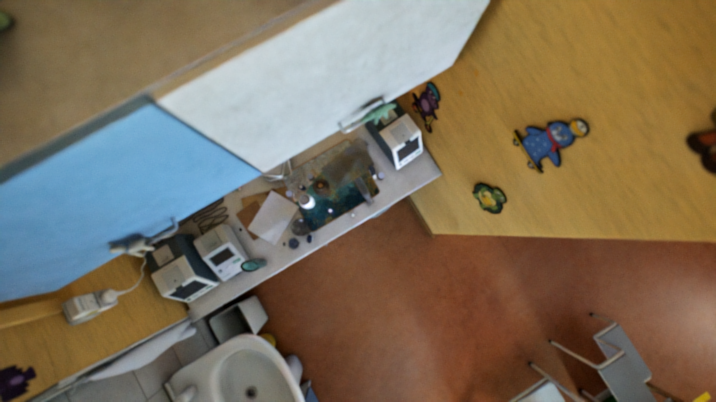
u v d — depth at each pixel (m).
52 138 0.329
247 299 1.919
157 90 0.338
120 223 0.565
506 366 2.044
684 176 0.444
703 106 0.381
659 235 0.532
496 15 0.599
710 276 2.122
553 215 0.772
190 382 1.266
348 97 0.606
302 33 0.364
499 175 0.905
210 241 1.166
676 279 2.118
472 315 2.079
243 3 0.349
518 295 2.097
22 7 0.346
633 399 1.631
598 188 0.598
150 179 0.480
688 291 2.110
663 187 0.481
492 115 0.781
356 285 2.095
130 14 0.346
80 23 0.344
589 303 2.095
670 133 0.431
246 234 1.274
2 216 0.370
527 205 0.855
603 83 0.479
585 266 2.123
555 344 1.997
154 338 1.032
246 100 0.426
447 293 2.094
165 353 1.361
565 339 2.067
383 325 2.067
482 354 2.052
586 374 2.043
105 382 1.050
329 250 2.120
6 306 0.681
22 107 0.333
